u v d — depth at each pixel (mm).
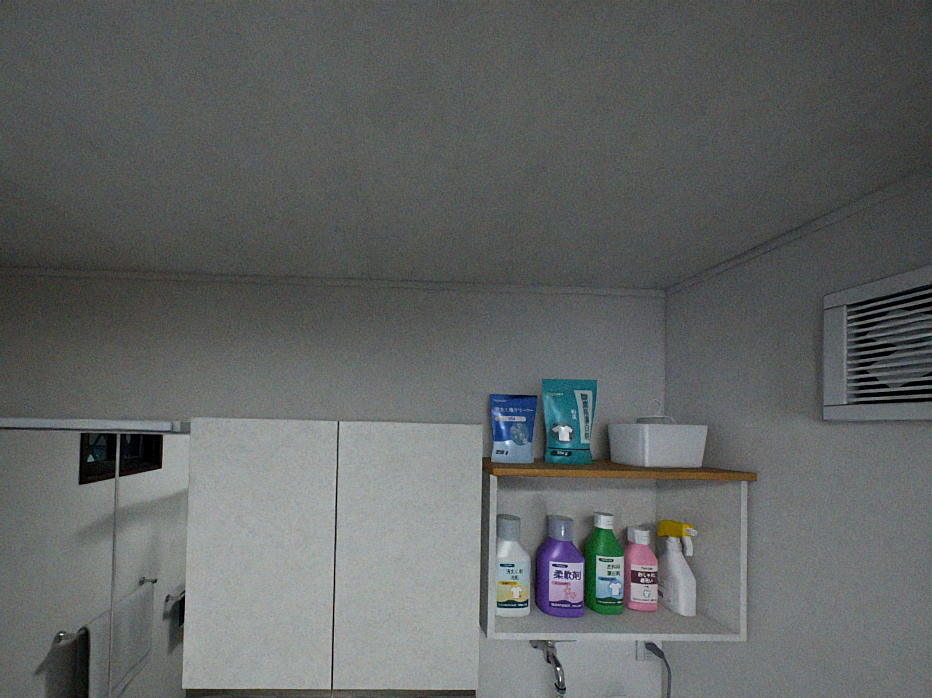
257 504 646
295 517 647
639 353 917
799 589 617
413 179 528
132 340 882
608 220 619
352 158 489
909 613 491
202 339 886
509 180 525
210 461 645
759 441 687
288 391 890
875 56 342
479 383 904
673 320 893
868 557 532
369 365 897
